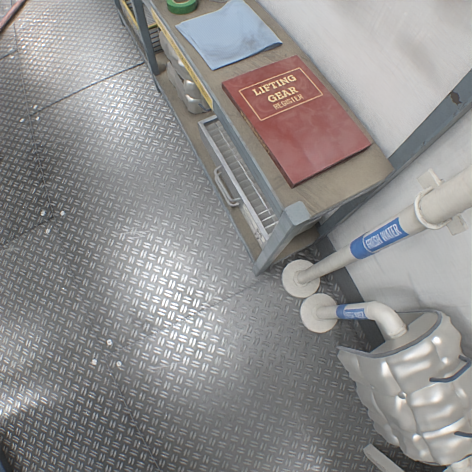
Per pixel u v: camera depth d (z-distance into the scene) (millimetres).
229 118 437
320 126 436
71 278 875
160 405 779
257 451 745
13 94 1082
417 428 375
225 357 821
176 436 754
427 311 465
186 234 920
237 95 450
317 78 464
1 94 1085
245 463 734
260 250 817
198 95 846
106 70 1108
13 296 853
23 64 1133
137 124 1031
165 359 816
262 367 814
